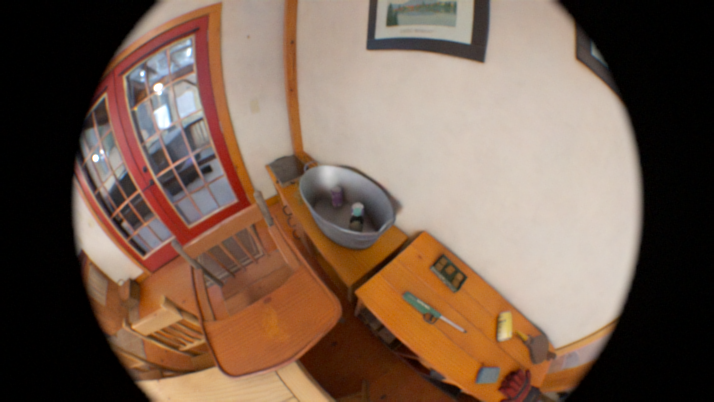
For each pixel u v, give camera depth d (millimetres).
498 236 454
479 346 335
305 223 881
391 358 777
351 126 851
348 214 932
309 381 253
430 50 334
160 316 166
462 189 522
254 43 670
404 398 525
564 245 220
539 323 289
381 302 502
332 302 420
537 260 323
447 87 389
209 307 334
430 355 350
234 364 218
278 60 902
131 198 444
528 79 176
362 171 960
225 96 804
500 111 299
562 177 201
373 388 605
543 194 273
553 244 261
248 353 260
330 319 382
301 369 281
